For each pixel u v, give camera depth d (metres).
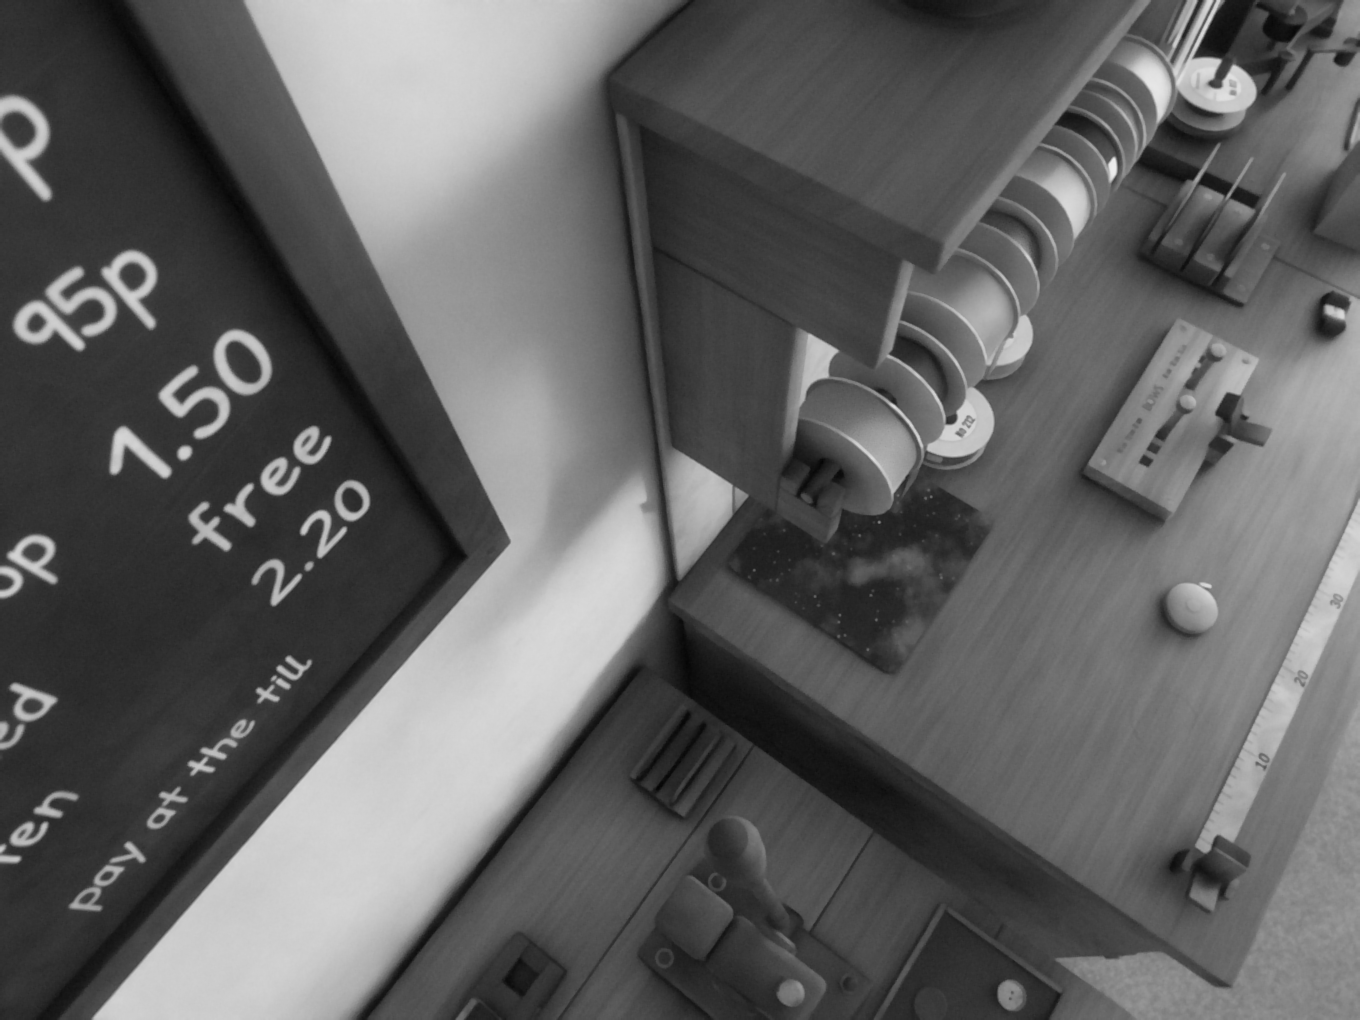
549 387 0.550
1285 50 1.178
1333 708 0.899
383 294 0.362
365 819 0.666
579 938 0.924
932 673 0.929
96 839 0.408
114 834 0.417
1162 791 0.871
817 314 0.485
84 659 0.346
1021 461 1.030
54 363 0.273
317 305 0.336
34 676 0.329
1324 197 1.186
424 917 0.912
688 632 1.065
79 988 0.446
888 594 0.964
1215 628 0.939
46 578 0.311
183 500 0.345
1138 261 1.148
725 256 0.497
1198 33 1.260
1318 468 1.014
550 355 0.531
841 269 0.445
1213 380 1.043
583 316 0.538
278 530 0.400
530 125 0.409
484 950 0.922
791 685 0.931
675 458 0.761
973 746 0.896
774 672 0.936
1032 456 1.033
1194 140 1.195
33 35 0.221
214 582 0.384
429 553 0.519
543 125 0.416
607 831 0.969
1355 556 0.966
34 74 0.226
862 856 0.950
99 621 0.342
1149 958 1.606
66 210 0.251
